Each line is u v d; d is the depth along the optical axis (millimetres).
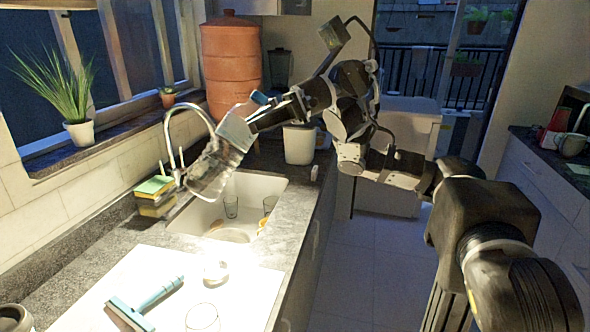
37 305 703
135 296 721
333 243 2260
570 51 1693
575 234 1268
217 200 1328
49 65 1912
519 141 1807
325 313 1728
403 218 2552
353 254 2158
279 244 894
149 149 1093
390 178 672
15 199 689
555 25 1661
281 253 860
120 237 916
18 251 709
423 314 1731
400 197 2486
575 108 1720
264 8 1340
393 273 2003
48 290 740
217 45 1158
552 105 1821
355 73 495
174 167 1123
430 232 595
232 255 851
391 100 2522
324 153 1494
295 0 1531
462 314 588
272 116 434
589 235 1194
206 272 790
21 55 1758
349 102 551
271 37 2042
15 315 507
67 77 2031
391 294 1852
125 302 706
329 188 1795
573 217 1291
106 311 685
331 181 1869
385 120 2259
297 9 1588
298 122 442
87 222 857
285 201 1102
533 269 376
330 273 1996
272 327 657
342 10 1873
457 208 477
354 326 1658
